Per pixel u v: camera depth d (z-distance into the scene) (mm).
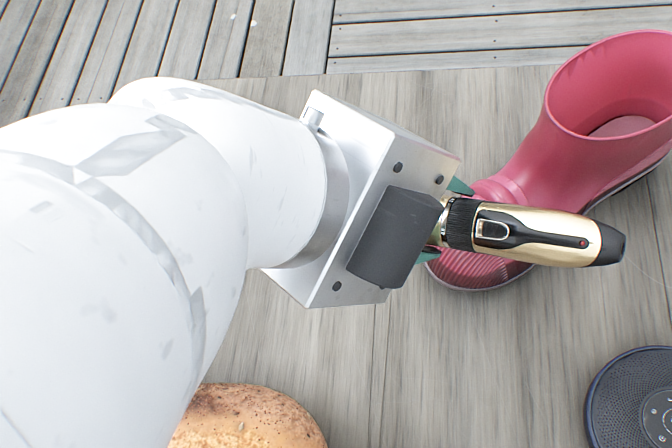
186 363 117
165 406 105
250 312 579
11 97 2038
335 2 2001
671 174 574
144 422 95
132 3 2166
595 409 463
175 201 131
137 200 120
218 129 219
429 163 332
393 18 1920
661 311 516
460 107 652
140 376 95
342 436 511
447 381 518
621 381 467
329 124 316
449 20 1875
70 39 2130
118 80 1992
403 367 530
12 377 71
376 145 297
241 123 230
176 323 113
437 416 506
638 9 1772
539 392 501
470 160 618
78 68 2052
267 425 435
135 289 103
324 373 539
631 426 449
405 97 671
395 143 297
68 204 104
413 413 510
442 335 537
